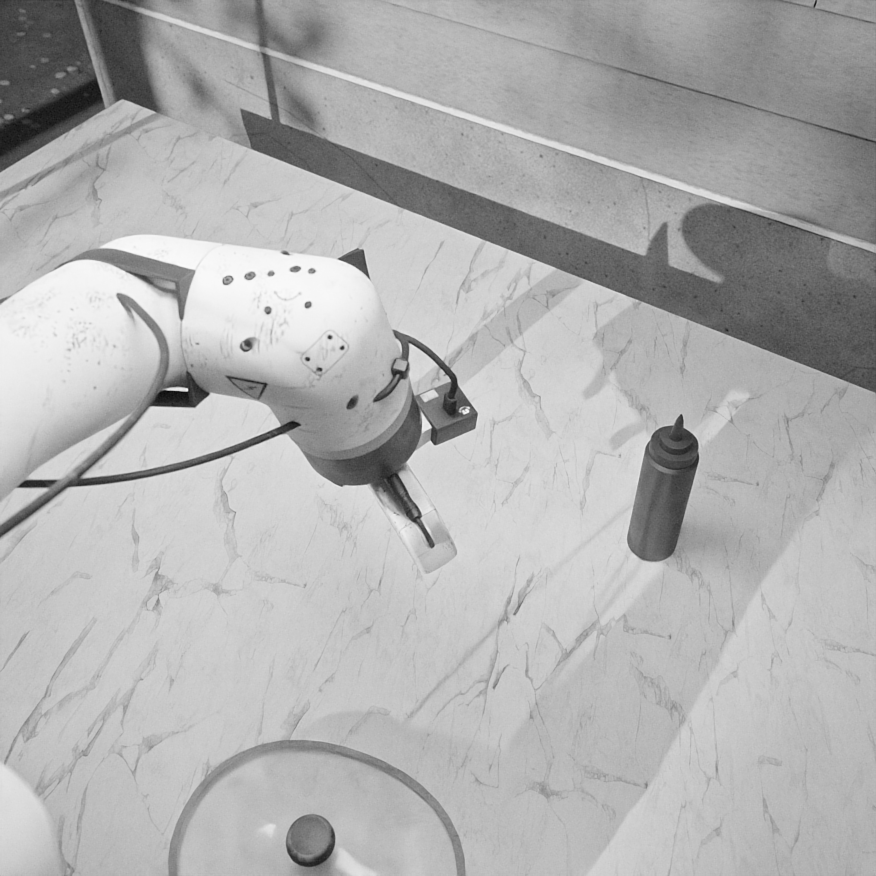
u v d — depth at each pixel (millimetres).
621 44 1463
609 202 1656
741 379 1297
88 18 2089
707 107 1457
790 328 1619
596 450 1218
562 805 926
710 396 1277
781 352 1660
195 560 1115
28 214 1556
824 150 1401
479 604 1073
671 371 1308
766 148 1446
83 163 1650
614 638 1043
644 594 1079
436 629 1053
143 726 983
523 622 1057
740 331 1679
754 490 1173
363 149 1892
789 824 912
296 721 985
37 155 1668
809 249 1508
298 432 710
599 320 1376
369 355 656
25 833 308
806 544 1121
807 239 1499
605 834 908
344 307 630
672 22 1401
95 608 1074
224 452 688
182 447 1228
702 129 1482
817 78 1339
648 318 1378
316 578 1097
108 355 608
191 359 662
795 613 1061
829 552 1113
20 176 1627
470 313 1389
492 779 943
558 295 1413
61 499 1175
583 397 1278
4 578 1101
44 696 1006
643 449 1218
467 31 1602
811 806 923
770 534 1130
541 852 898
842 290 1522
